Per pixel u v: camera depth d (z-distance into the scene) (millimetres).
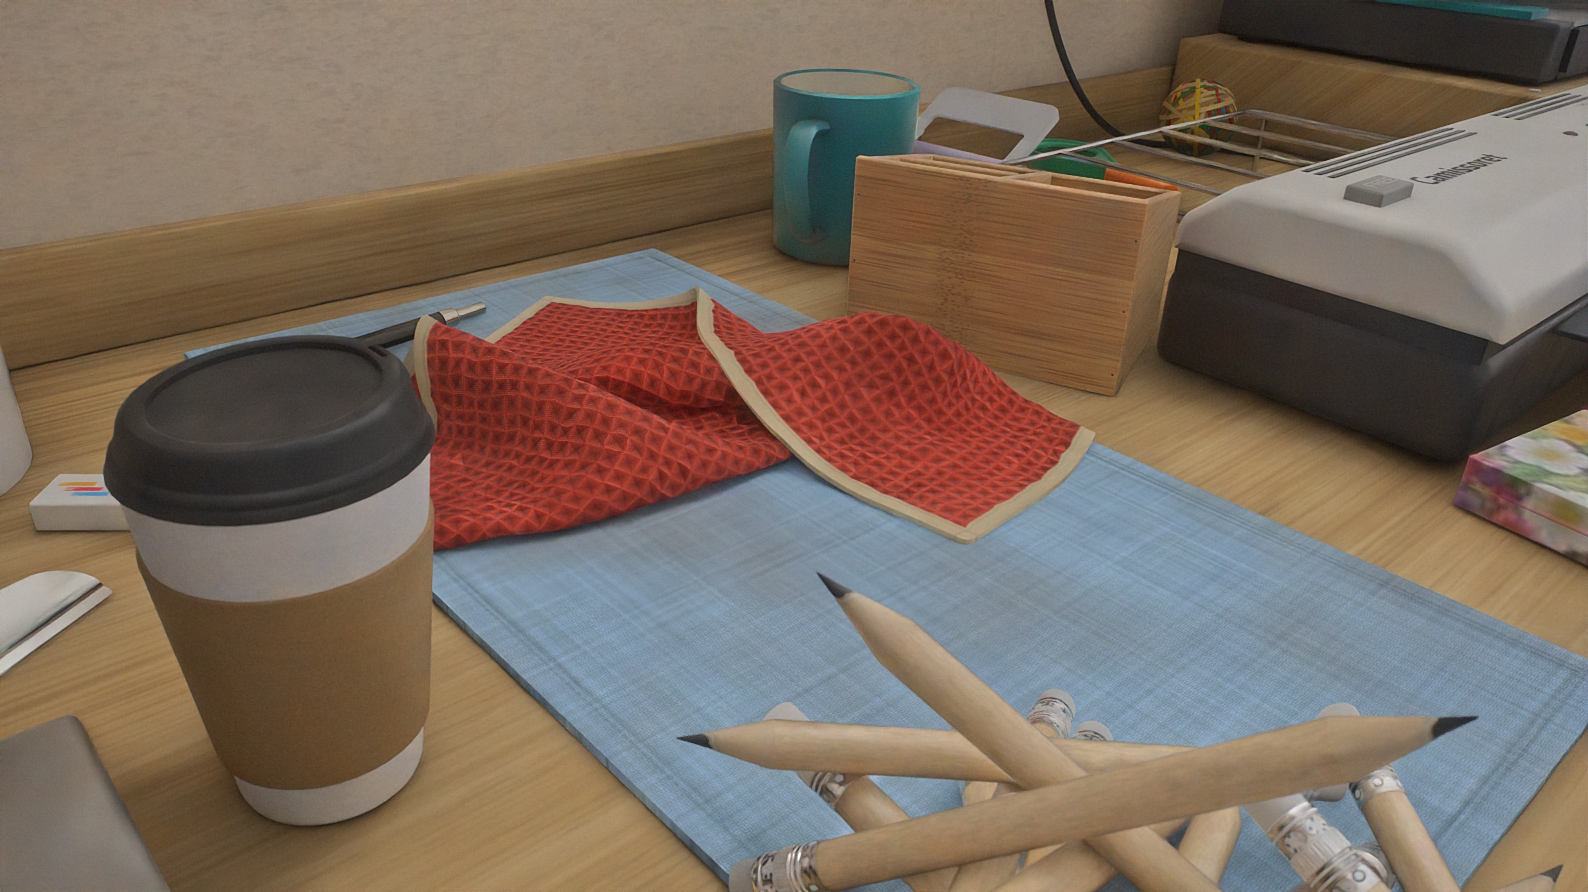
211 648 248
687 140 737
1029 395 522
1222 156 947
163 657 338
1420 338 458
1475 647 362
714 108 742
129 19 511
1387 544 421
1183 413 512
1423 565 409
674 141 731
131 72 519
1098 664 347
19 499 411
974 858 226
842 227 650
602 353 477
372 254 591
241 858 275
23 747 241
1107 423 500
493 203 626
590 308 578
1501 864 288
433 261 615
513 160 661
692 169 708
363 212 580
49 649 339
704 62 724
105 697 322
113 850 218
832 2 776
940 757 255
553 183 647
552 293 601
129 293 522
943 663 226
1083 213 497
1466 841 290
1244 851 284
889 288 551
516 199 635
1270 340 503
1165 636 360
